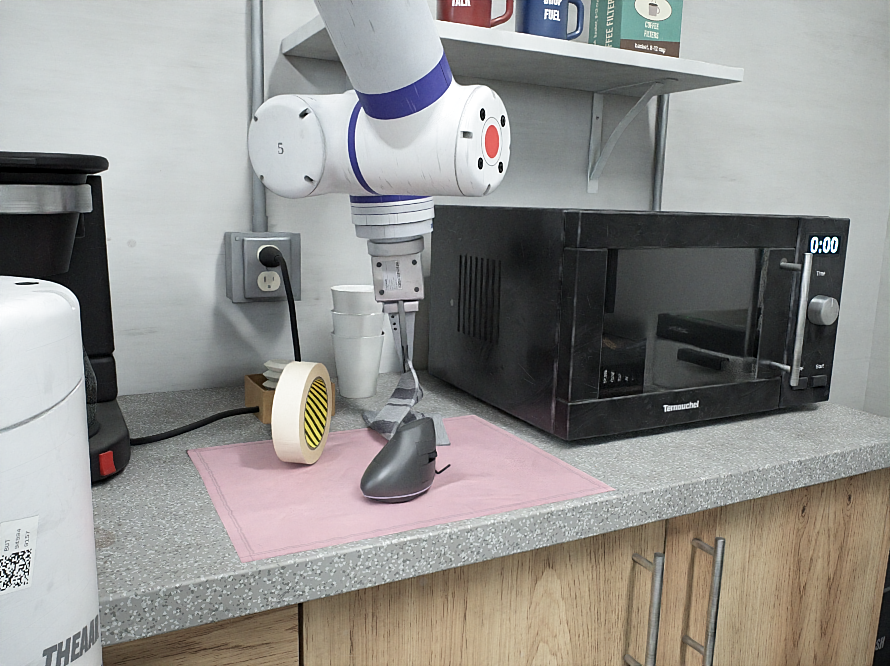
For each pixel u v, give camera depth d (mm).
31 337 252
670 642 890
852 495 1014
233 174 1108
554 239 878
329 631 670
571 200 1400
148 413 993
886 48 1748
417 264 883
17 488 250
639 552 839
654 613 805
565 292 864
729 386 993
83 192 716
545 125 1346
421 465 721
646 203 1486
